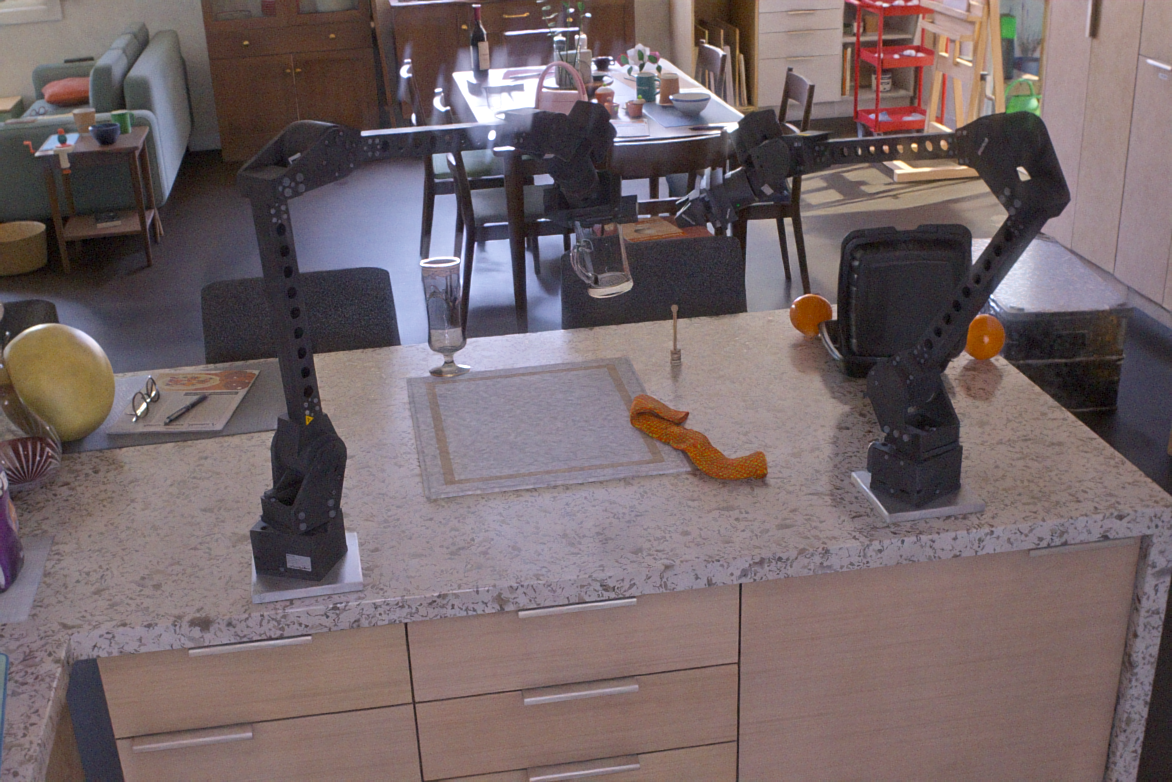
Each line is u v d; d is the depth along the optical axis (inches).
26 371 90.66
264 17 316.00
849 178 289.47
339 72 323.84
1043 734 86.43
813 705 82.77
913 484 79.08
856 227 257.86
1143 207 203.78
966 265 93.72
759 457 85.43
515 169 196.91
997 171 68.23
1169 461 166.47
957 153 70.58
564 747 81.40
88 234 253.14
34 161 262.91
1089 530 79.23
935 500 80.22
